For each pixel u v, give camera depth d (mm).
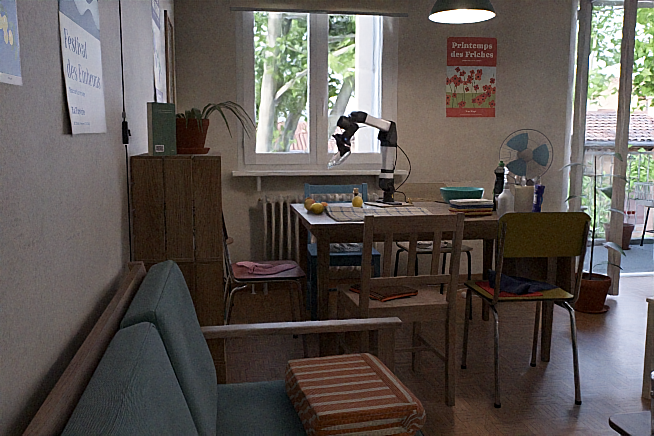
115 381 882
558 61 4728
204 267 2081
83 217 1311
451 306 2560
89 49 1399
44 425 776
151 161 2009
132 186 2008
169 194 2032
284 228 4525
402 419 1482
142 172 2008
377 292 2627
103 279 1520
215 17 4259
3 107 837
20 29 916
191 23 4237
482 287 2808
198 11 4235
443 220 2447
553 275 3053
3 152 834
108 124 1628
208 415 1409
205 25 4254
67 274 1166
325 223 2785
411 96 4565
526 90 4713
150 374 969
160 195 2027
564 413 2534
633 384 2836
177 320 1413
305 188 3984
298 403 1610
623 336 3522
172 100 3831
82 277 1291
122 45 1895
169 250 2054
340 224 2792
